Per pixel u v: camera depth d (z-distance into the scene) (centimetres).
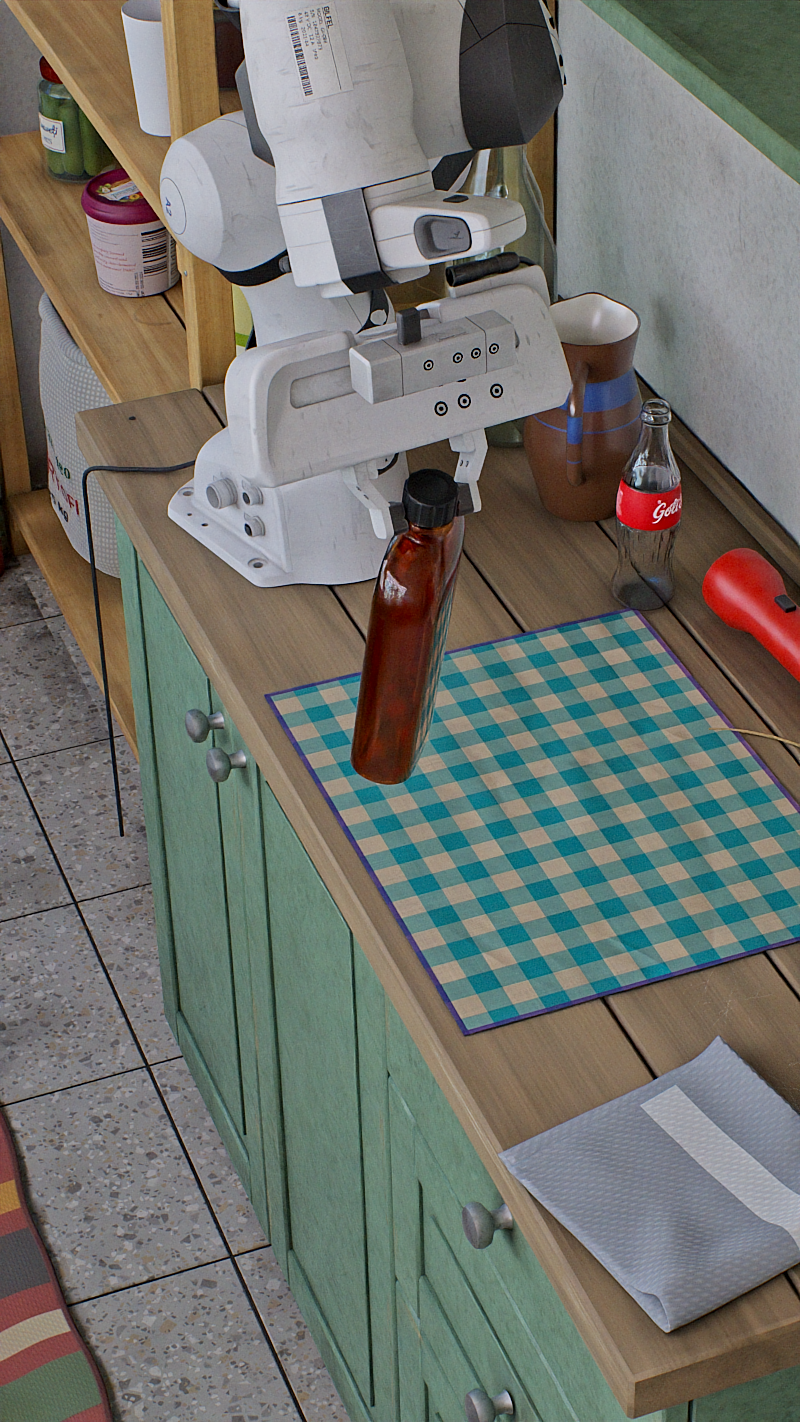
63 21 285.0
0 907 315.2
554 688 207.1
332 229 146.1
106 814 329.3
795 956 181.5
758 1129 167.2
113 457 236.9
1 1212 274.2
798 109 164.3
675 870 188.9
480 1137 170.3
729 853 190.4
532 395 153.7
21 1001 301.8
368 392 144.4
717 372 227.6
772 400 218.8
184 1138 283.9
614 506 226.2
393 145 146.2
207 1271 268.7
